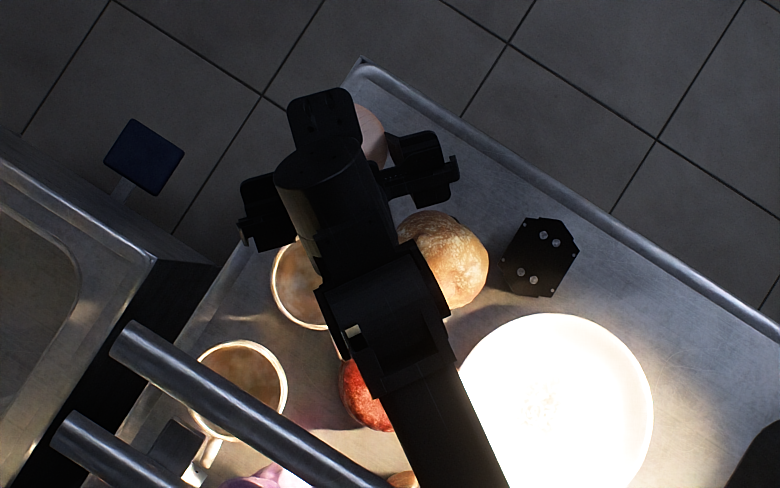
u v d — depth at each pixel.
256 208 0.939
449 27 2.125
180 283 1.526
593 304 1.232
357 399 1.161
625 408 1.216
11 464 1.223
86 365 1.230
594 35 2.132
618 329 1.232
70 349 1.231
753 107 2.137
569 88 2.127
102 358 1.290
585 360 1.218
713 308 1.236
